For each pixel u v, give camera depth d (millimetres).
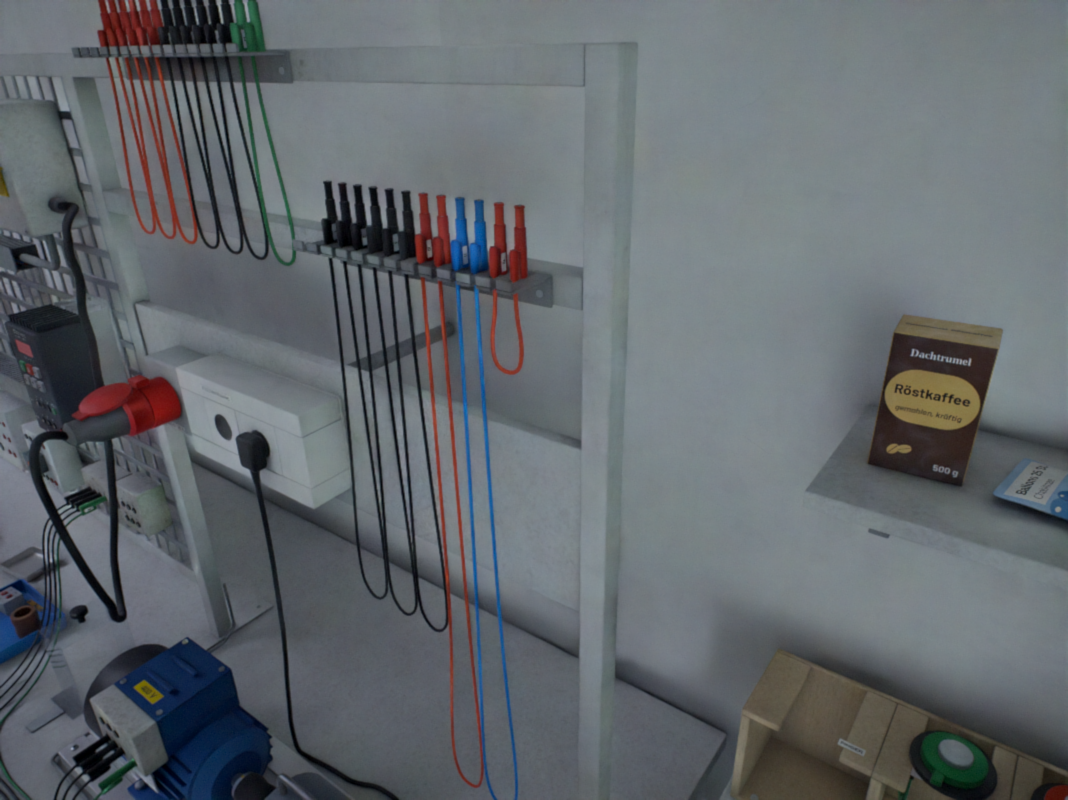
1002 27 719
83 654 1429
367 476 951
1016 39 716
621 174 592
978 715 991
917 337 722
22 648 1432
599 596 770
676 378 1080
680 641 1264
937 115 776
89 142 1057
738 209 937
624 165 593
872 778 872
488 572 1511
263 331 1683
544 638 1481
